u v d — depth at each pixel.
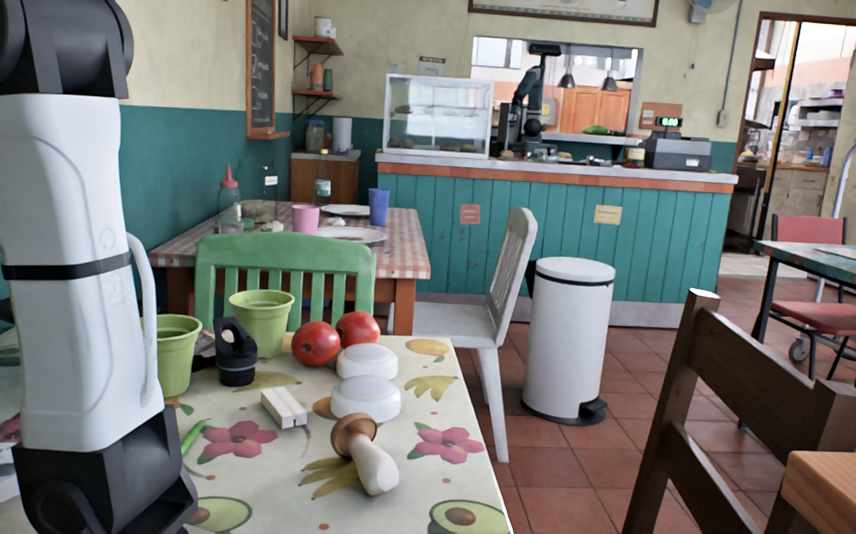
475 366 2.970
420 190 3.457
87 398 0.352
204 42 2.001
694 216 3.593
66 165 0.334
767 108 9.530
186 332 0.836
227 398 0.802
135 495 0.376
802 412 0.635
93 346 0.352
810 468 0.323
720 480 0.791
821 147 8.305
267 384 0.851
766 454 2.312
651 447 0.975
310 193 3.974
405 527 0.572
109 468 0.355
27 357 0.359
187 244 1.670
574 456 2.209
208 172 2.116
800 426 0.620
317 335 0.894
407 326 1.672
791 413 0.653
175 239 1.722
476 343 2.077
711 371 0.844
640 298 3.687
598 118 11.865
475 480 0.655
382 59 4.672
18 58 0.307
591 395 2.479
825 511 0.309
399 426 0.759
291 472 0.647
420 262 1.641
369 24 4.610
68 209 0.336
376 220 2.145
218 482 0.622
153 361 0.384
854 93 4.949
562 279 2.357
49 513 0.360
